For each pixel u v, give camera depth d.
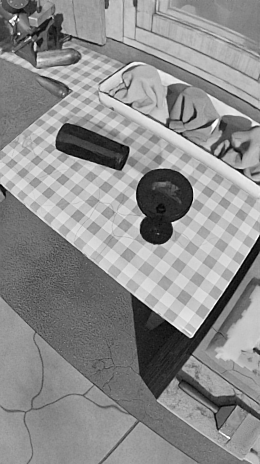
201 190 0.689
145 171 0.712
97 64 0.903
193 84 0.814
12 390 1.150
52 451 1.040
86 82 0.861
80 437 1.069
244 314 0.597
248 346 0.568
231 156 0.684
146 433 1.074
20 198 0.691
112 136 0.761
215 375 0.559
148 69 0.722
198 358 0.577
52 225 0.660
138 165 0.720
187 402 0.538
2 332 1.259
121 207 0.672
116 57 0.930
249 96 0.683
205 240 0.635
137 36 0.768
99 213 0.666
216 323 0.605
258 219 0.655
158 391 0.585
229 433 0.494
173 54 0.743
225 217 0.658
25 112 0.805
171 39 0.712
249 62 0.610
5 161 0.735
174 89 0.832
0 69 0.909
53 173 0.714
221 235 0.640
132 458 1.028
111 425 1.092
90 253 0.627
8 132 0.773
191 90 0.689
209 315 0.719
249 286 0.633
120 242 0.636
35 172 0.717
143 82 0.715
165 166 0.718
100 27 0.752
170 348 0.935
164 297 0.585
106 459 1.027
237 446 0.492
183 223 0.653
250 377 0.544
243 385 0.547
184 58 0.730
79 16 0.755
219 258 0.617
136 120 0.763
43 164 0.727
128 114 0.765
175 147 0.744
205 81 0.775
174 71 0.821
